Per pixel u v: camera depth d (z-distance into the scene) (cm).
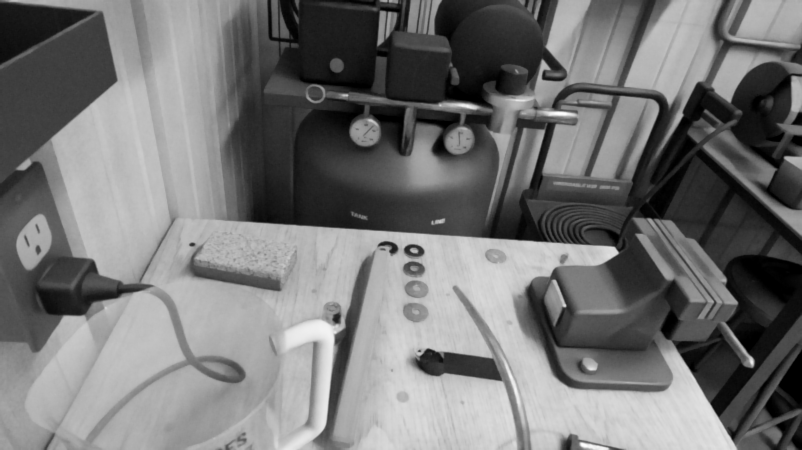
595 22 120.3
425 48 72.4
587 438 50.0
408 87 75.6
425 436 48.2
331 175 87.3
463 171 88.8
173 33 66.6
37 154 41.7
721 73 128.8
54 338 44.3
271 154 137.3
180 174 72.9
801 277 121.8
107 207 51.9
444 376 54.1
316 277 64.4
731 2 116.9
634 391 55.4
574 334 56.1
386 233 73.6
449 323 60.5
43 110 25.7
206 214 87.3
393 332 58.4
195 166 79.5
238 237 64.5
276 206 147.1
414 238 73.4
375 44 83.8
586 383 54.1
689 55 125.8
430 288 65.1
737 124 121.3
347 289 63.2
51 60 26.0
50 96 26.2
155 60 61.3
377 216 87.7
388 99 79.3
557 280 59.1
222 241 63.5
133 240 58.7
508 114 79.9
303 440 41.2
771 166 121.2
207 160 85.8
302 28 81.7
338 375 52.7
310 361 53.7
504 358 33.5
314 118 95.0
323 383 38.2
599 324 55.3
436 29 94.4
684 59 126.3
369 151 85.9
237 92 103.0
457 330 59.7
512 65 79.3
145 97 59.3
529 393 53.6
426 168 86.0
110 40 50.1
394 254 69.8
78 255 48.2
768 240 164.3
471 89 85.5
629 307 54.4
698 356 185.3
